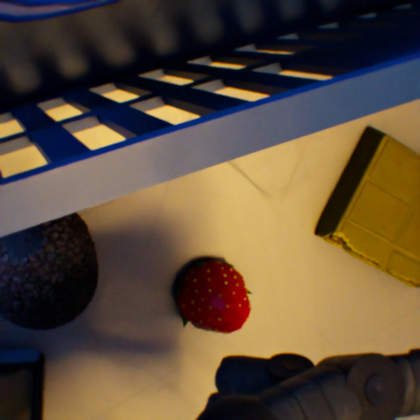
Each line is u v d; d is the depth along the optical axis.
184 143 0.125
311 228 0.344
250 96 0.312
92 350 0.316
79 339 0.312
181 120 0.302
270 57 0.226
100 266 0.306
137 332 0.322
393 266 0.352
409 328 0.390
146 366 0.329
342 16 0.304
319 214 0.344
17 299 0.255
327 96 0.133
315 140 0.331
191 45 0.290
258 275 0.340
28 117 0.221
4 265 0.255
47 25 0.265
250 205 0.327
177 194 0.311
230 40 0.296
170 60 0.284
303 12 0.305
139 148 0.122
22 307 0.257
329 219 0.338
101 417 0.328
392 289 0.377
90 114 0.197
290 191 0.334
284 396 0.173
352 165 0.339
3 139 0.191
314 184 0.338
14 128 0.276
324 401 0.174
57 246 0.256
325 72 0.187
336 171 0.341
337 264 0.357
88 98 0.230
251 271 0.338
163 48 0.285
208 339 0.339
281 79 0.181
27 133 0.191
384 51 0.186
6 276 0.254
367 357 0.183
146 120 0.168
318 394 0.175
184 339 0.333
